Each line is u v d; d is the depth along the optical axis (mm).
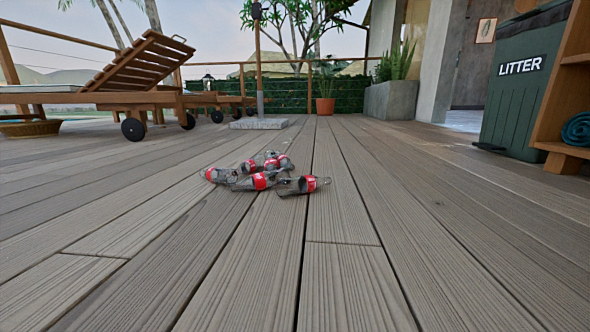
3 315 278
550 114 791
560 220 484
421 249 394
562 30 790
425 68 2725
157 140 1570
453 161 960
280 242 417
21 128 1690
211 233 448
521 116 953
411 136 1643
